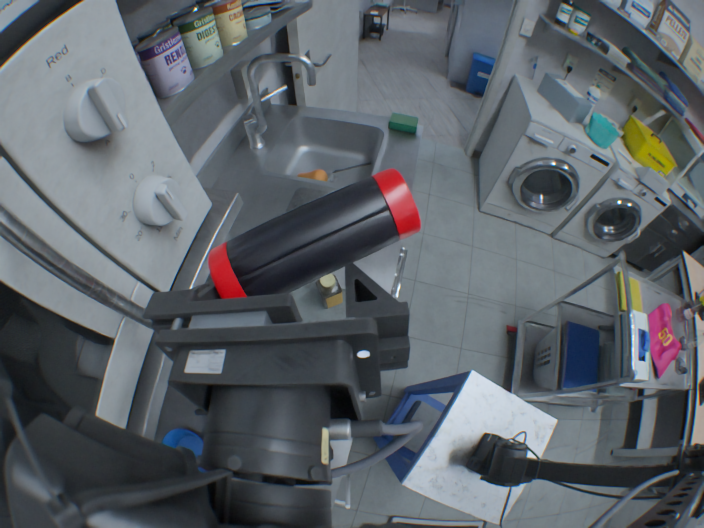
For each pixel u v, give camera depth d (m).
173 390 0.566
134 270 0.193
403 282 1.660
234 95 0.764
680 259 0.974
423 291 1.638
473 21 1.911
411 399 1.258
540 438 0.556
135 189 0.173
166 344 0.116
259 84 0.874
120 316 0.182
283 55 0.557
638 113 1.055
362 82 2.547
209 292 0.154
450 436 0.576
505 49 1.213
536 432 0.564
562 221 1.684
